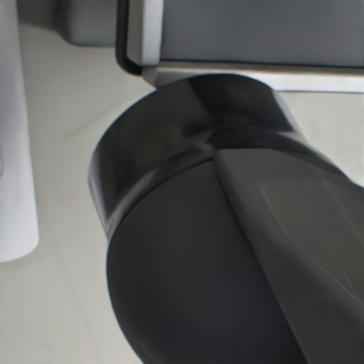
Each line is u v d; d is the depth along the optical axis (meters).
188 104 0.168
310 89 0.204
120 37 0.193
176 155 0.161
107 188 0.174
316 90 0.205
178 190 0.154
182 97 0.169
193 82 0.171
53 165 0.261
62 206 0.268
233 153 0.148
